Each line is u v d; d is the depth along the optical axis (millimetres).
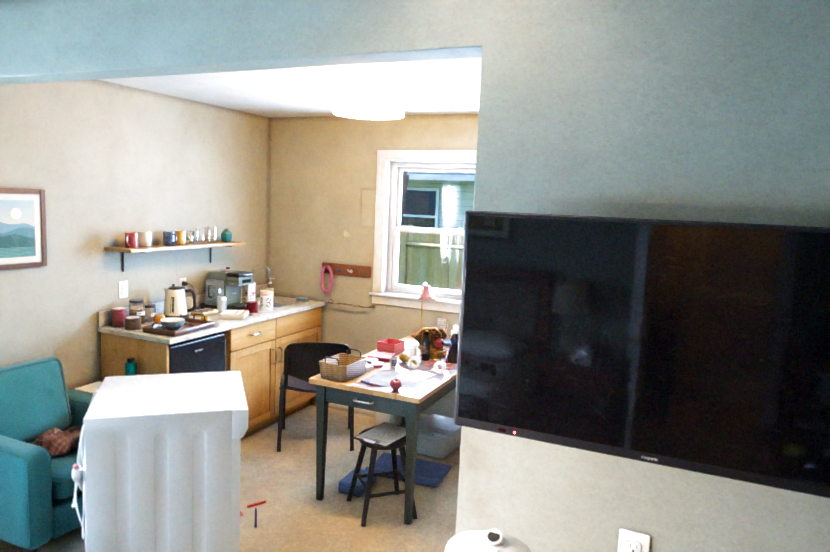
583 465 1526
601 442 1398
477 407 1514
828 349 1202
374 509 3642
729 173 1336
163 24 1941
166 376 3114
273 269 5509
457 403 1535
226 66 1911
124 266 4141
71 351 3838
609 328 1367
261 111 4987
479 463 1640
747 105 1311
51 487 2899
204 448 2665
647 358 1340
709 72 1334
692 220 1375
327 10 1700
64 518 2984
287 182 5362
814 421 1223
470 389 1517
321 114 5015
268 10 1778
